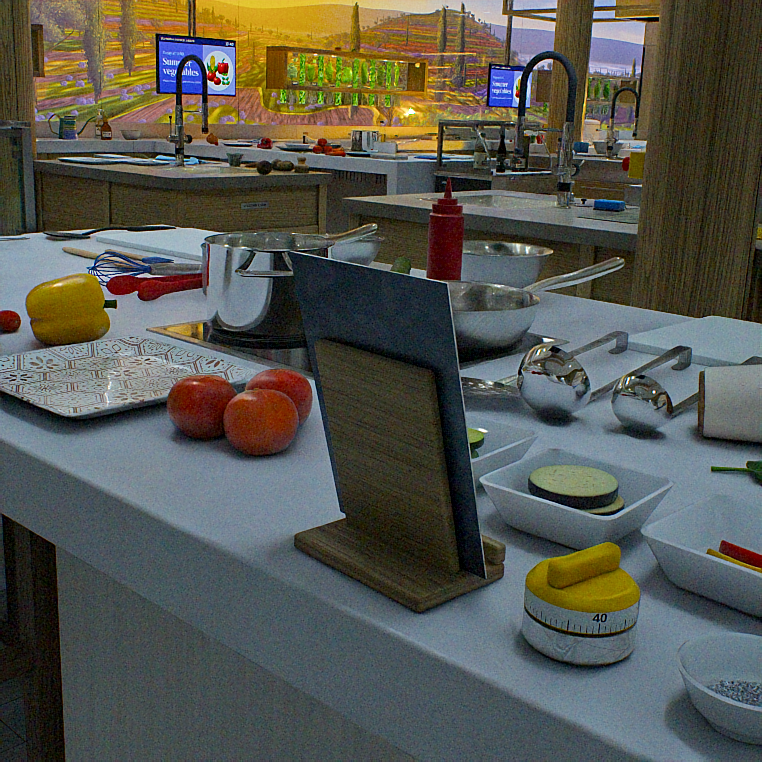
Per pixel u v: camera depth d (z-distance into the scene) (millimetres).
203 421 957
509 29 10787
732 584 659
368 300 653
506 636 631
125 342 1283
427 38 10188
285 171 5114
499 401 1140
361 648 654
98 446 946
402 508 699
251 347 1335
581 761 546
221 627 758
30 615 1810
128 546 831
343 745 1127
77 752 1577
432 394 633
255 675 1220
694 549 736
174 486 855
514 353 1355
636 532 796
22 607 1826
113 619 1434
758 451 1001
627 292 3070
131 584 838
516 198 4087
